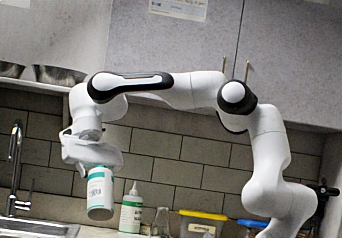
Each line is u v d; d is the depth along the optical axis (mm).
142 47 2535
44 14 2795
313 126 2707
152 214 2914
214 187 2946
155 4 2524
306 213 2163
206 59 2568
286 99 2621
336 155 2810
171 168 2915
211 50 2567
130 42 2527
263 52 2592
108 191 2154
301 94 2626
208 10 2551
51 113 2838
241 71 2589
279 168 2124
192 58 2561
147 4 2521
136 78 2206
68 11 2805
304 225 3013
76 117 2262
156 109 2889
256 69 2595
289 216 2143
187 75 2255
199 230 2753
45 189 2859
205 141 2921
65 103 2675
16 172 2707
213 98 2257
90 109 2273
